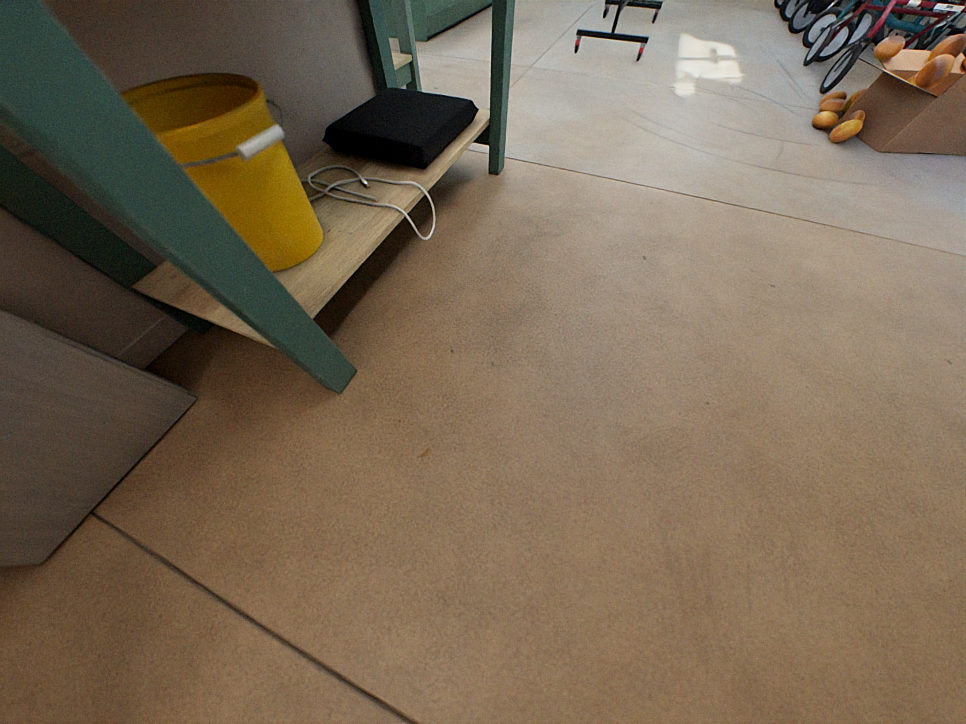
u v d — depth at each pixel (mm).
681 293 761
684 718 373
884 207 971
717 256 836
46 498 434
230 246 317
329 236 610
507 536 480
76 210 446
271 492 512
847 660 400
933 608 429
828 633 416
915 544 472
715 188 1021
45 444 419
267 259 525
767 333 695
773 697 382
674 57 1789
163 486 515
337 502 505
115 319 570
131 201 235
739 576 452
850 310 734
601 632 418
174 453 545
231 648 406
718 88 1522
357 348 669
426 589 443
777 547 472
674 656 404
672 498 510
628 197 988
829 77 1477
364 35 861
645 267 811
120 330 582
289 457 543
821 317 722
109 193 222
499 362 651
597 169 1081
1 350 364
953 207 977
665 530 485
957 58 1176
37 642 404
